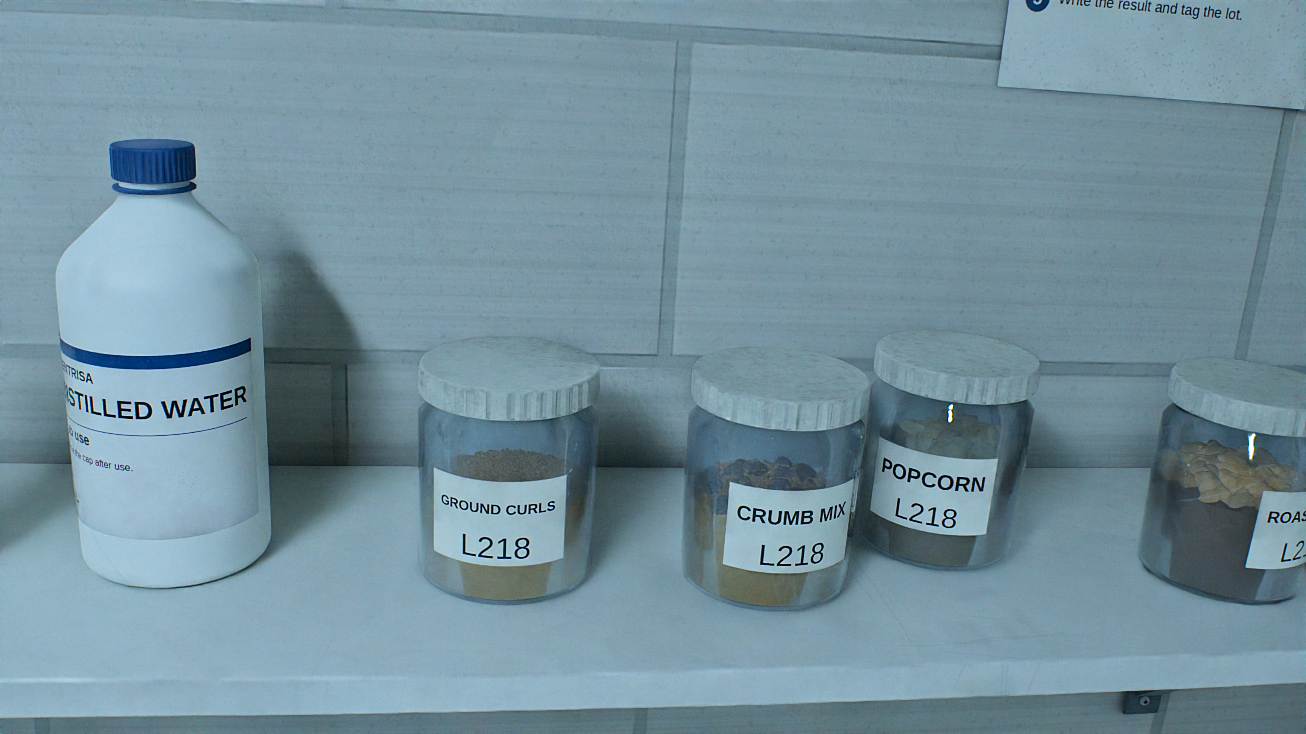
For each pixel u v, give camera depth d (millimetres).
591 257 716
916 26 699
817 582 589
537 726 813
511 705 526
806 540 575
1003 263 753
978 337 679
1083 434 800
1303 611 619
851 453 576
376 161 681
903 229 737
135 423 540
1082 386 788
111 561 565
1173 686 574
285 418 721
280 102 664
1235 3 719
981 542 639
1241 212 765
